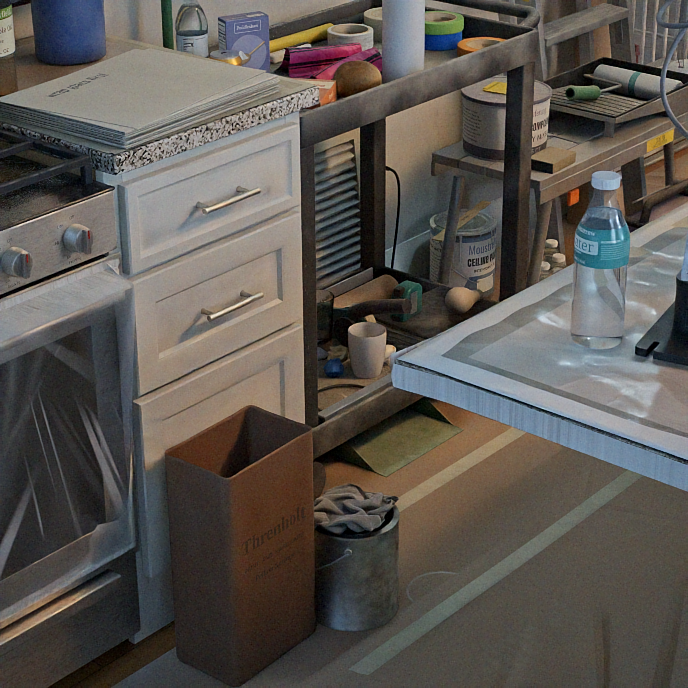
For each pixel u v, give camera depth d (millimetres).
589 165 3897
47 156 2768
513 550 3342
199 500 2836
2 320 2528
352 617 3088
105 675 2989
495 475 3606
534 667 3001
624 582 3240
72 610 2818
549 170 3794
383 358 3677
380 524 3029
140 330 2822
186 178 2809
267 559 2919
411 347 2043
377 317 3805
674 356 1989
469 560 3310
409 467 3638
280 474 2885
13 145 2711
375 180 3976
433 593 3209
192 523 2868
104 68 2979
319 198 4061
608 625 3114
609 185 1951
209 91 2854
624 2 4488
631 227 4430
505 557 3319
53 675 2877
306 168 3139
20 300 2574
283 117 2985
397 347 3783
